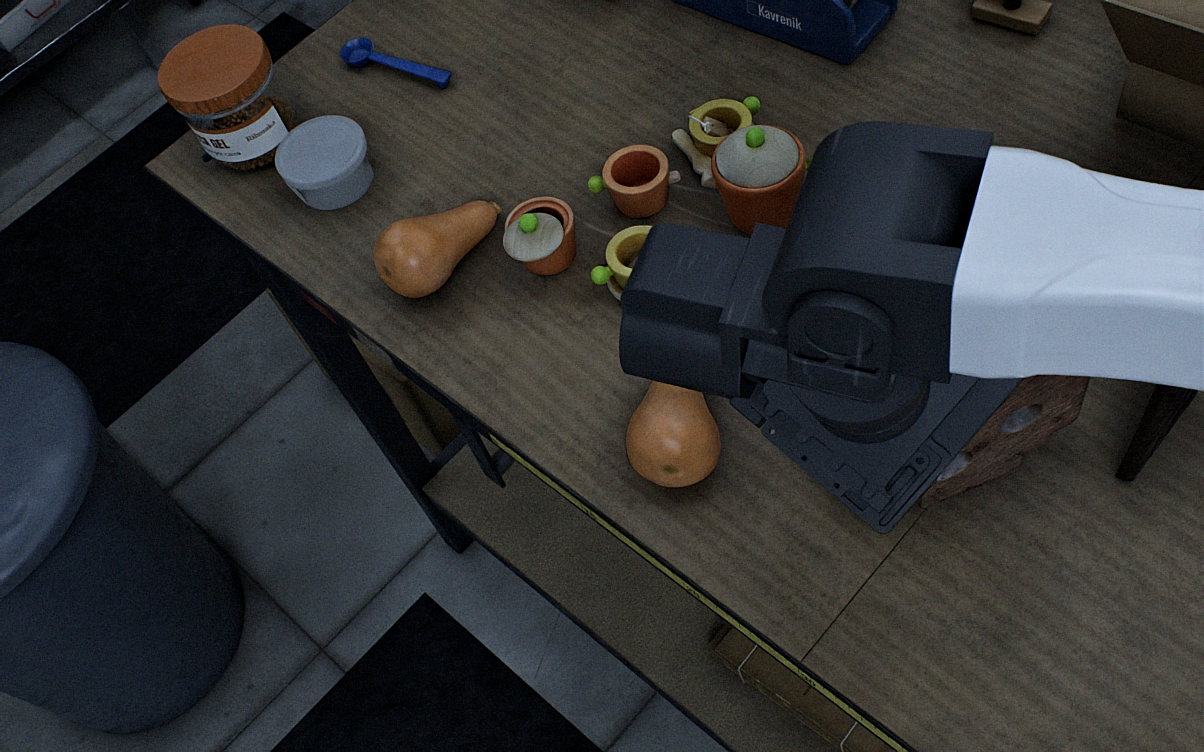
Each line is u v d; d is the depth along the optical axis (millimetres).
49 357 1501
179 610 1661
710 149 983
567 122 1072
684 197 995
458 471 1677
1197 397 807
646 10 1137
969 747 708
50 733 1818
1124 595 741
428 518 1905
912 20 1062
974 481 790
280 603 1869
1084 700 711
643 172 995
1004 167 378
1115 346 366
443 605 1815
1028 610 748
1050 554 765
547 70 1116
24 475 1386
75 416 1433
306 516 1951
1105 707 707
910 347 392
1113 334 361
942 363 393
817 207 391
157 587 1600
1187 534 755
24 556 1337
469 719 1702
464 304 975
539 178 1039
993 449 760
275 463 2023
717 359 461
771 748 1383
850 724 1334
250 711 1777
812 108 1024
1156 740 691
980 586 762
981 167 385
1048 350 375
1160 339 357
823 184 397
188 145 1152
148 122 2594
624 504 844
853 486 546
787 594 783
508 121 1087
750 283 444
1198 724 692
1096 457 796
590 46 1123
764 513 819
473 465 1678
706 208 984
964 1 1063
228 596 1812
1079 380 722
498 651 1756
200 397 2135
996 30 1035
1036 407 745
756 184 896
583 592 1537
